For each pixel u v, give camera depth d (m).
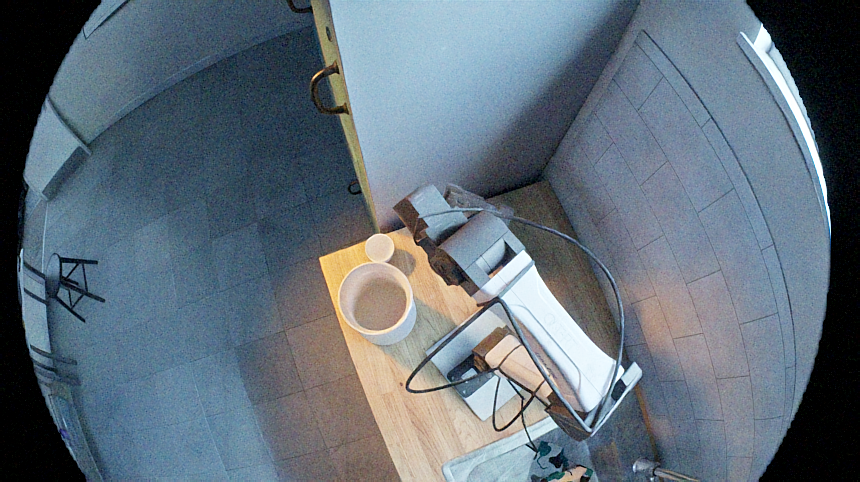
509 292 0.358
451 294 0.820
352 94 0.420
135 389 1.504
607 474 0.771
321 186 1.897
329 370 1.616
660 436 0.680
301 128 2.013
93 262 1.670
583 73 0.535
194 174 1.916
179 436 1.451
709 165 0.401
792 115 0.191
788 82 0.206
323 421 1.540
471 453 0.709
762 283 0.342
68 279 1.518
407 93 0.458
